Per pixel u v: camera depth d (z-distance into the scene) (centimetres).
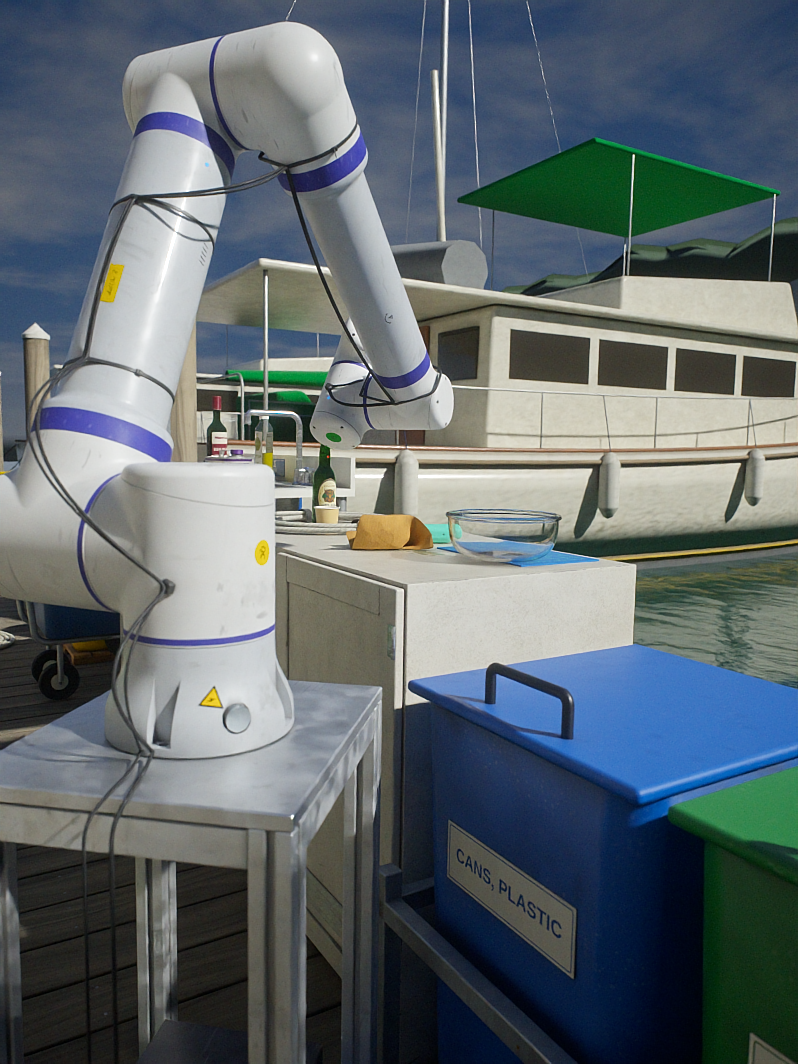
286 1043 68.7
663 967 83.0
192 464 81.3
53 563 83.8
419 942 106.0
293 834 66.8
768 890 66.0
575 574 136.0
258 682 82.3
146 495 77.8
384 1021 115.7
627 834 80.5
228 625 79.7
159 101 100.4
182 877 186.6
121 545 79.7
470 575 128.2
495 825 97.9
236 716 78.8
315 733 85.5
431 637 121.9
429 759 124.0
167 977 109.3
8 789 71.3
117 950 159.3
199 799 69.2
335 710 93.1
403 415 141.8
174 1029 103.5
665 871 81.2
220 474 77.9
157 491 77.3
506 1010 92.2
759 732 92.5
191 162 98.9
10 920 75.8
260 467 82.2
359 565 137.1
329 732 85.9
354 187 109.6
